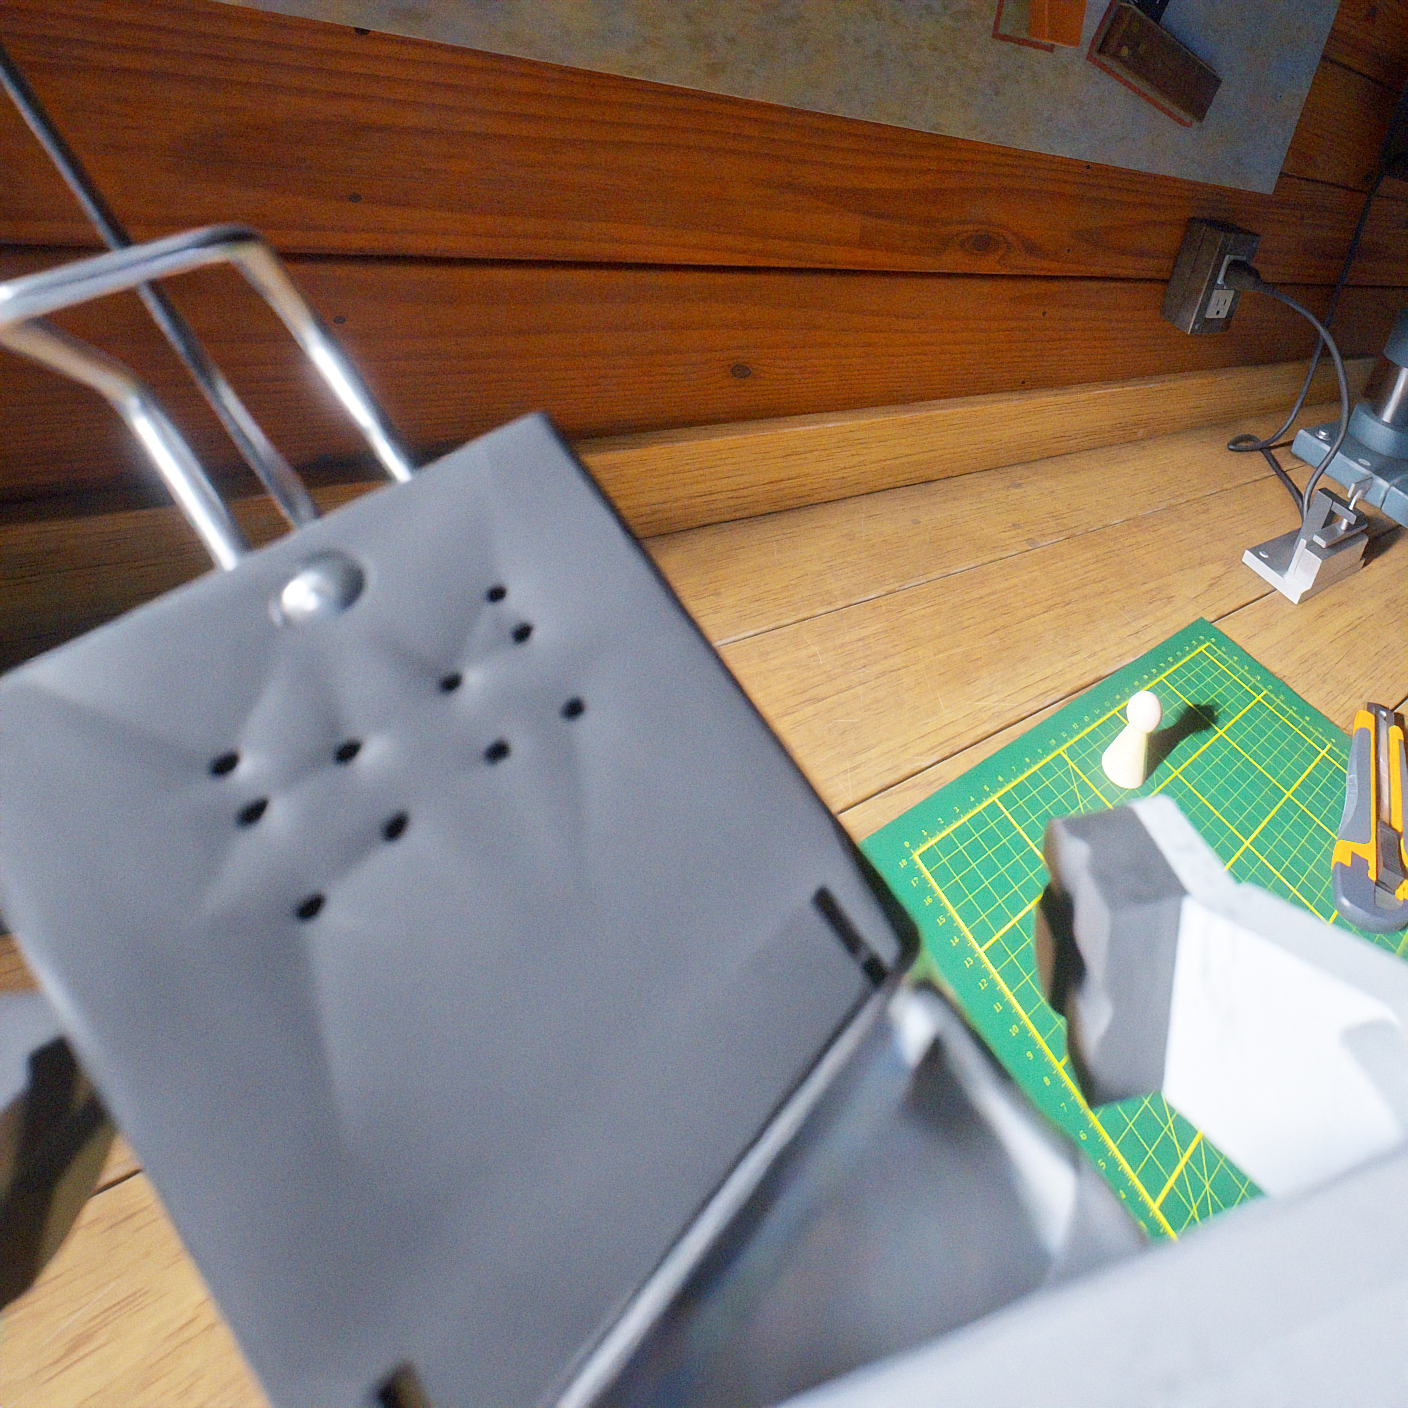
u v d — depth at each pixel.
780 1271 0.053
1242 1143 0.069
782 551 0.526
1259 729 0.495
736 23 0.412
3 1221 0.050
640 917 0.059
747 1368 0.051
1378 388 1.339
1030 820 0.391
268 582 0.059
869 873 0.067
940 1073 0.063
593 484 0.072
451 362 0.411
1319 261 1.024
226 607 0.058
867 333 0.583
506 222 0.404
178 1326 0.198
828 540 0.550
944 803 0.387
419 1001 0.052
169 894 0.050
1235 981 0.071
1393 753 0.492
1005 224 0.634
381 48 0.349
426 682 0.060
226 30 0.316
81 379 0.077
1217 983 0.072
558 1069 0.053
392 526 0.064
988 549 0.593
